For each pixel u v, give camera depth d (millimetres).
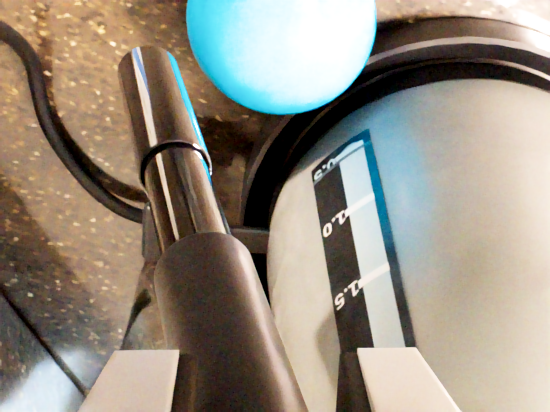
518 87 325
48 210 368
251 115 358
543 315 227
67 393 404
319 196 301
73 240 377
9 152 353
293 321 280
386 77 341
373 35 305
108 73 341
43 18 327
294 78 286
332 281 266
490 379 211
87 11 328
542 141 296
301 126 344
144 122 152
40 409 379
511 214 260
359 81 337
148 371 87
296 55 280
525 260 243
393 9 343
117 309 398
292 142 348
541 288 235
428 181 276
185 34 338
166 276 115
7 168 356
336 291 261
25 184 361
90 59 338
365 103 325
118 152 359
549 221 259
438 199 268
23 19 327
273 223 335
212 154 365
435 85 322
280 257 312
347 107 331
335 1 282
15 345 378
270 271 327
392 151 295
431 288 240
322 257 279
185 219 126
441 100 311
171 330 108
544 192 271
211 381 96
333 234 280
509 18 351
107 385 84
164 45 339
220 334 102
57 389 397
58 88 342
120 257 384
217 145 363
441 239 254
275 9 275
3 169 356
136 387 84
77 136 353
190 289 110
